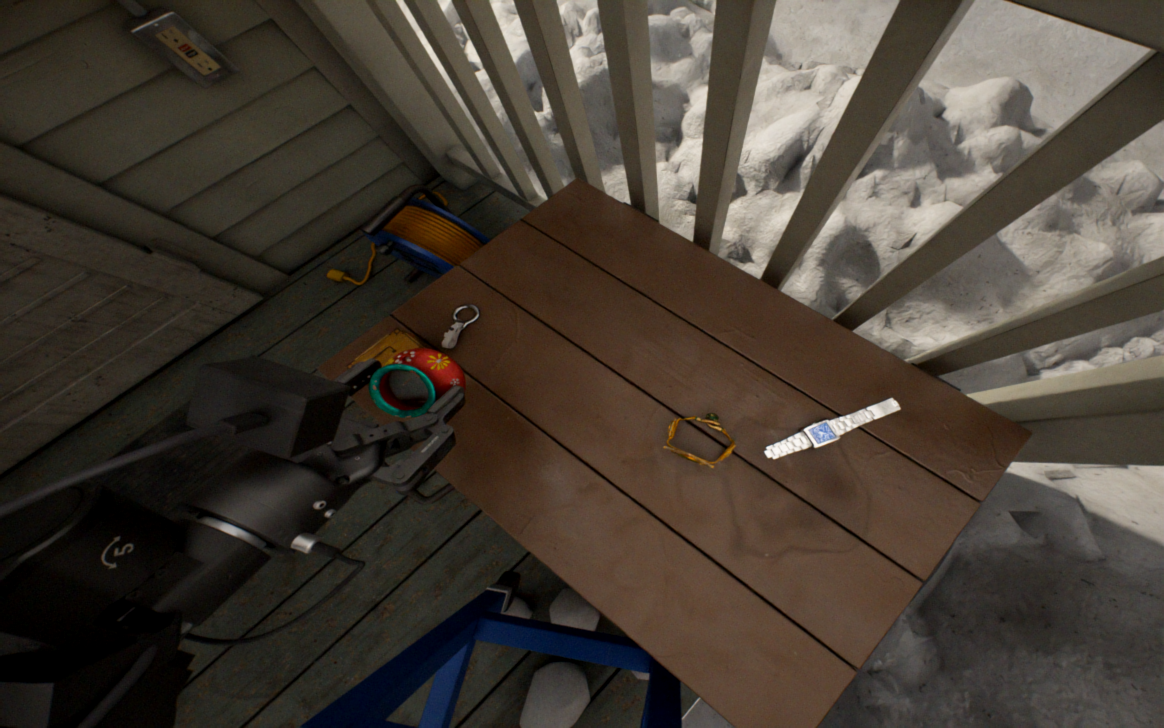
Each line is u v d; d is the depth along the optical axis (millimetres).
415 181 1277
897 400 504
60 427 1007
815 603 430
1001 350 474
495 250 600
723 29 347
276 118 926
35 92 679
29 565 186
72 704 179
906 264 449
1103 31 192
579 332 550
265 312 1147
